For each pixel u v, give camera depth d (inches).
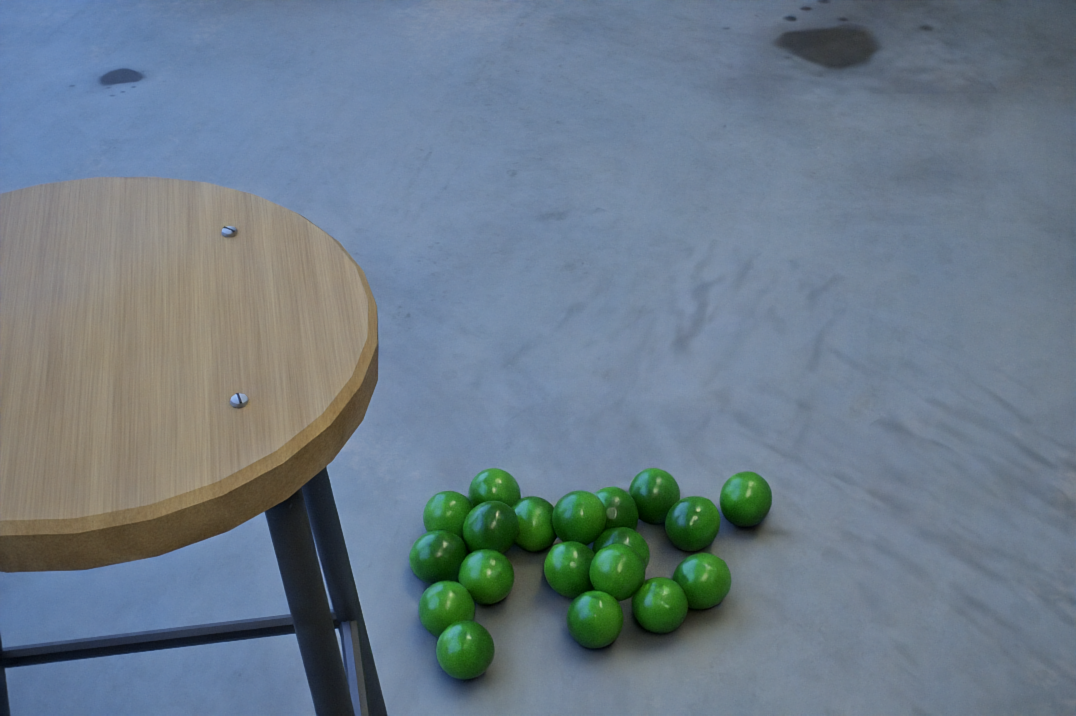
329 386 31.46
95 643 46.55
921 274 79.35
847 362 73.23
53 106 90.22
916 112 93.17
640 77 95.57
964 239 82.12
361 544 62.52
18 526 28.09
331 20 100.44
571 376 71.68
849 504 65.38
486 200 83.62
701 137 89.87
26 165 84.89
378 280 77.30
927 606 60.85
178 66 94.68
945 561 62.87
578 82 94.77
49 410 30.57
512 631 59.08
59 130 88.04
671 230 81.86
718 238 81.40
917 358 73.67
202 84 92.96
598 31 100.48
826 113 92.69
